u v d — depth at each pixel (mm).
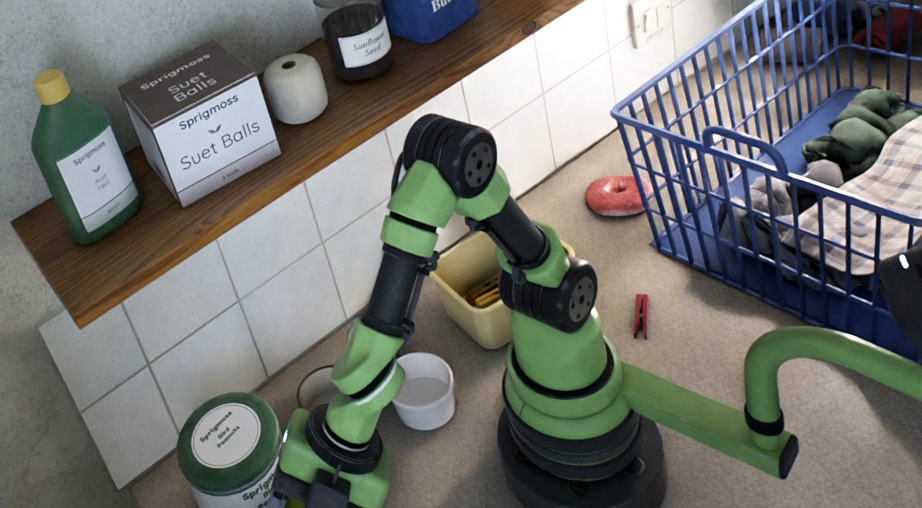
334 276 1368
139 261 946
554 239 934
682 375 1168
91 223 984
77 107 951
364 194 1354
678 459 1080
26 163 1080
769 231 1239
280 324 1339
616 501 1010
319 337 1385
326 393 1295
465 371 1266
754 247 1178
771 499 1018
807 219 1209
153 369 1245
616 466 1009
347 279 1383
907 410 1063
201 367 1286
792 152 1430
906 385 750
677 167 1350
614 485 1026
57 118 940
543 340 986
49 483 1221
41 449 1200
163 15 1117
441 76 1070
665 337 1221
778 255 1157
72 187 961
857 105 1389
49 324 1145
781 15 1739
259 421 1133
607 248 1378
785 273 1226
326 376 1289
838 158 1360
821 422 1073
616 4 1515
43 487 1218
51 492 1226
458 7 1146
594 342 972
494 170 826
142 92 1024
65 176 954
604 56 1536
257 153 1018
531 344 996
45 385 1177
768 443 906
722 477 1050
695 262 1301
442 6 1130
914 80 1495
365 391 785
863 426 1059
